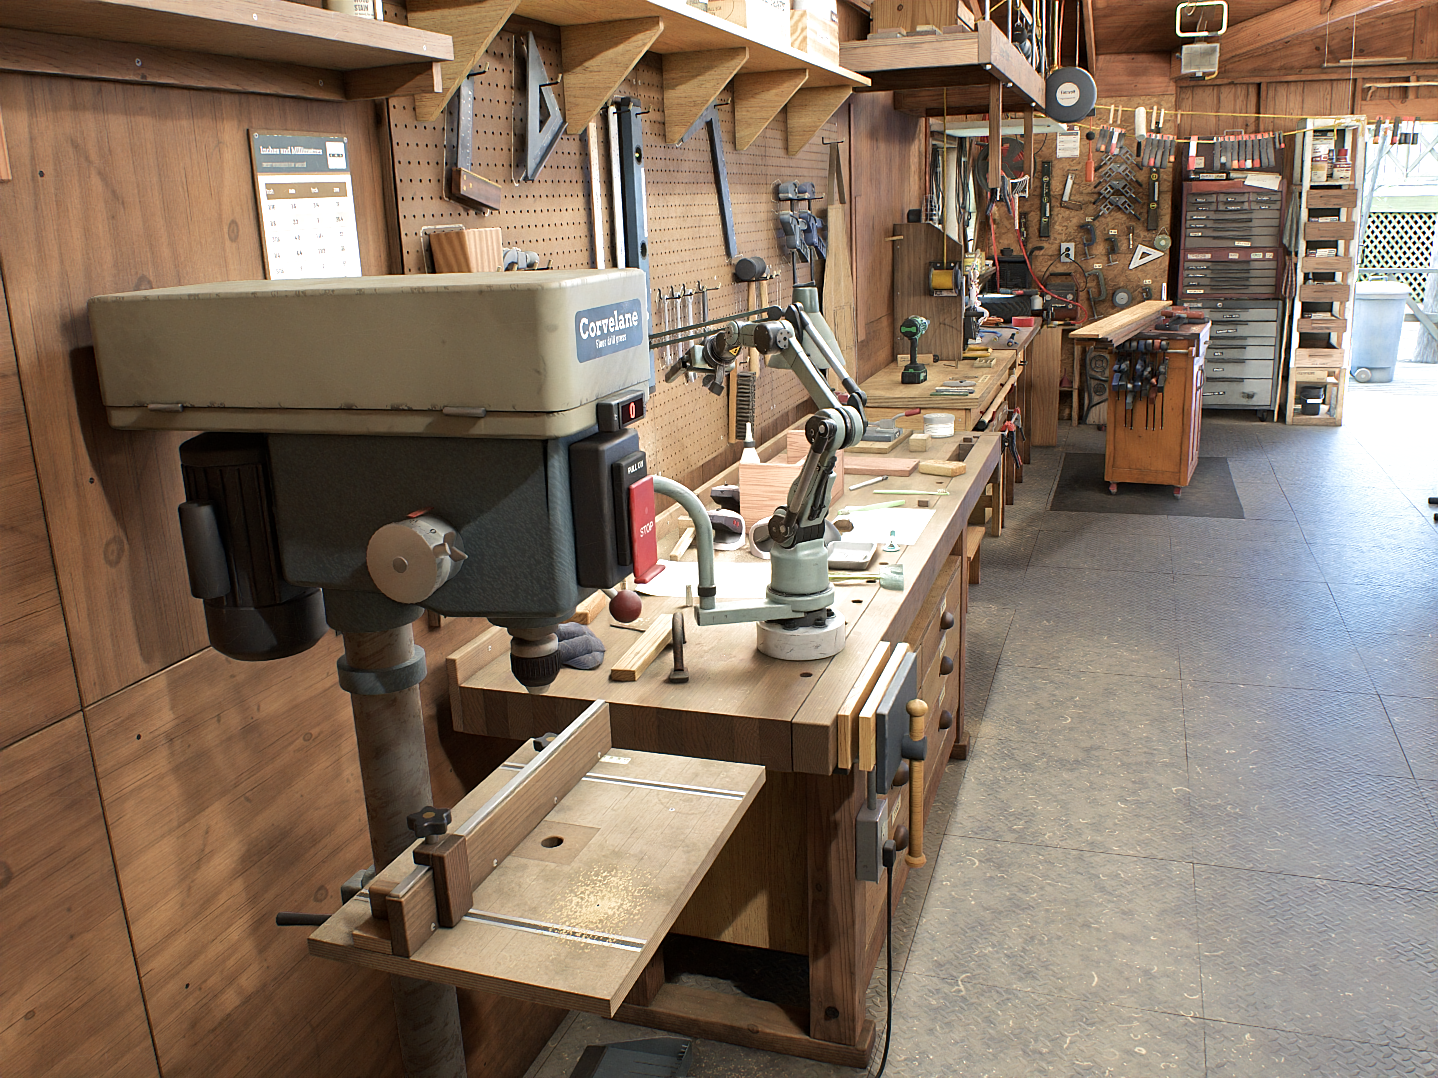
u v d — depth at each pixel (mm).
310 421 1114
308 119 1536
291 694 1565
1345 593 4713
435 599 1165
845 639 1985
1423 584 4774
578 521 1116
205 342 1129
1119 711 3740
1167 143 6934
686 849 1254
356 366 1079
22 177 1137
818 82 3328
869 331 4847
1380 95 8052
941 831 3079
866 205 4688
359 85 1565
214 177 1384
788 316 1887
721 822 1307
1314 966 2455
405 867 1239
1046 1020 2343
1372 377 9698
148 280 1298
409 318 1048
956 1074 2208
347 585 1198
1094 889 2784
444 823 1108
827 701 1737
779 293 3524
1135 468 6317
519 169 2022
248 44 1294
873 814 2111
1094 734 3589
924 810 2945
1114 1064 2210
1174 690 3876
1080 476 6862
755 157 3245
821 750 1673
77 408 1217
